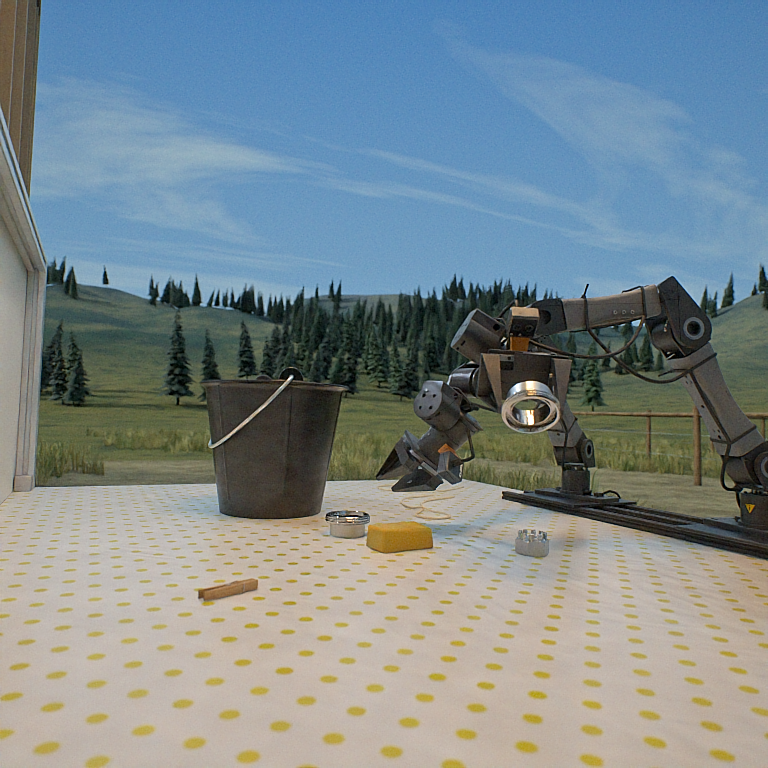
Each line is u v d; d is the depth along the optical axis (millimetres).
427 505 1414
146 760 359
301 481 1188
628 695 463
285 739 386
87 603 640
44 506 1240
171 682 462
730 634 605
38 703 423
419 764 363
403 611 645
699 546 1035
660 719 427
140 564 805
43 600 645
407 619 620
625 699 456
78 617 597
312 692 452
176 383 49742
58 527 1032
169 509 1249
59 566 783
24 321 1487
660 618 648
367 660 514
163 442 15237
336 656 520
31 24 2202
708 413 1032
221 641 546
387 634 576
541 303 977
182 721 405
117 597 663
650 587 768
